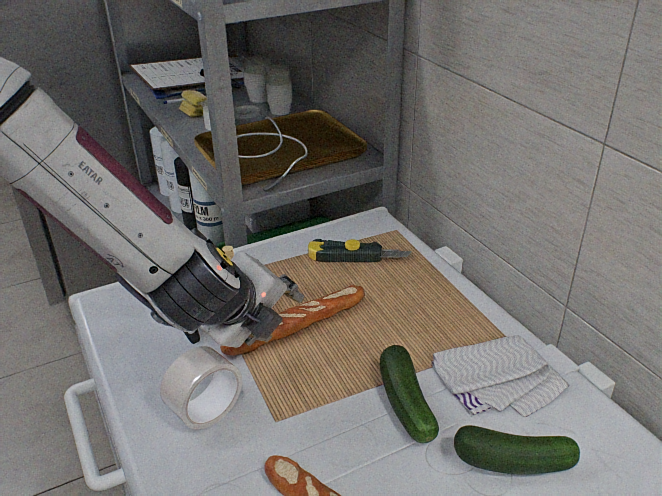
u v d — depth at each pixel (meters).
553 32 0.925
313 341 0.990
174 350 0.983
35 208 2.027
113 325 1.032
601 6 0.843
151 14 1.906
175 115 1.610
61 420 1.985
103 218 0.566
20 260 2.697
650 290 0.897
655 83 0.804
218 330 0.743
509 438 0.778
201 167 1.374
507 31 1.006
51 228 2.080
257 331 0.752
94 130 1.993
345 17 1.434
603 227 0.941
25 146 0.525
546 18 0.930
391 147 1.351
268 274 0.747
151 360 0.966
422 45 1.210
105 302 1.081
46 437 1.932
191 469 0.805
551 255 1.055
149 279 0.605
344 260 1.158
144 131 2.068
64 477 1.815
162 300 0.620
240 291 0.694
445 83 1.180
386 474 0.795
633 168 0.867
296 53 1.712
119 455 0.839
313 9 1.126
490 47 1.049
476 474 0.794
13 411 2.017
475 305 1.062
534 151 1.024
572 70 0.914
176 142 1.479
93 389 0.956
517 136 1.050
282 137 1.460
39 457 1.872
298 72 1.733
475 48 1.082
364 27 1.375
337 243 1.172
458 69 1.136
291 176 1.335
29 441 1.920
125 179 0.578
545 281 1.085
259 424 0.863
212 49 1.074
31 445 1.908
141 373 0.944
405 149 1.362
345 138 1.450
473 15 1.064
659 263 0.872
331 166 1.370
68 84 1.893
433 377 0.929
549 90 0.962
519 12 0.973
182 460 0.816
